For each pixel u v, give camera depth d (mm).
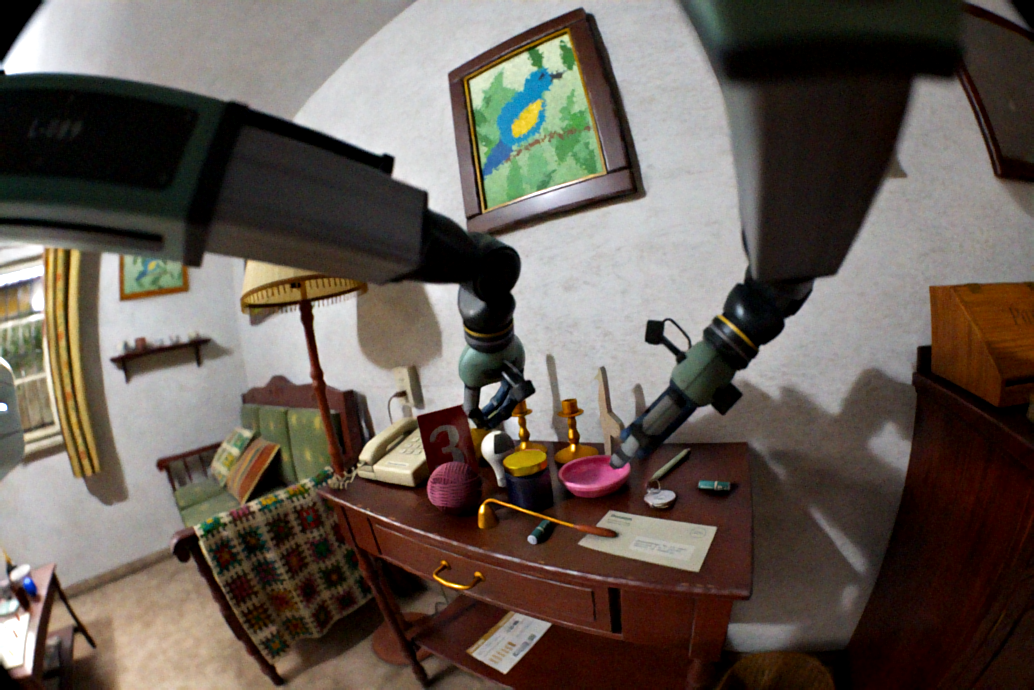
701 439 688
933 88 249
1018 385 155
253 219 161
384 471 704
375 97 988
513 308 387
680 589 312
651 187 646
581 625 423
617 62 607
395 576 1248
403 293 1047
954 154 275
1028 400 141
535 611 462
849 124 75
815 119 79
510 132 760
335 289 1054
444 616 915
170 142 105
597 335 767
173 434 1551
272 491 1411
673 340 686
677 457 607
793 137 91
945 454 303
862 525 510
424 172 928
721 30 56
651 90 592
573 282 772
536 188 758
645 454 348
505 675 677
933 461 339
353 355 1246
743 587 282
